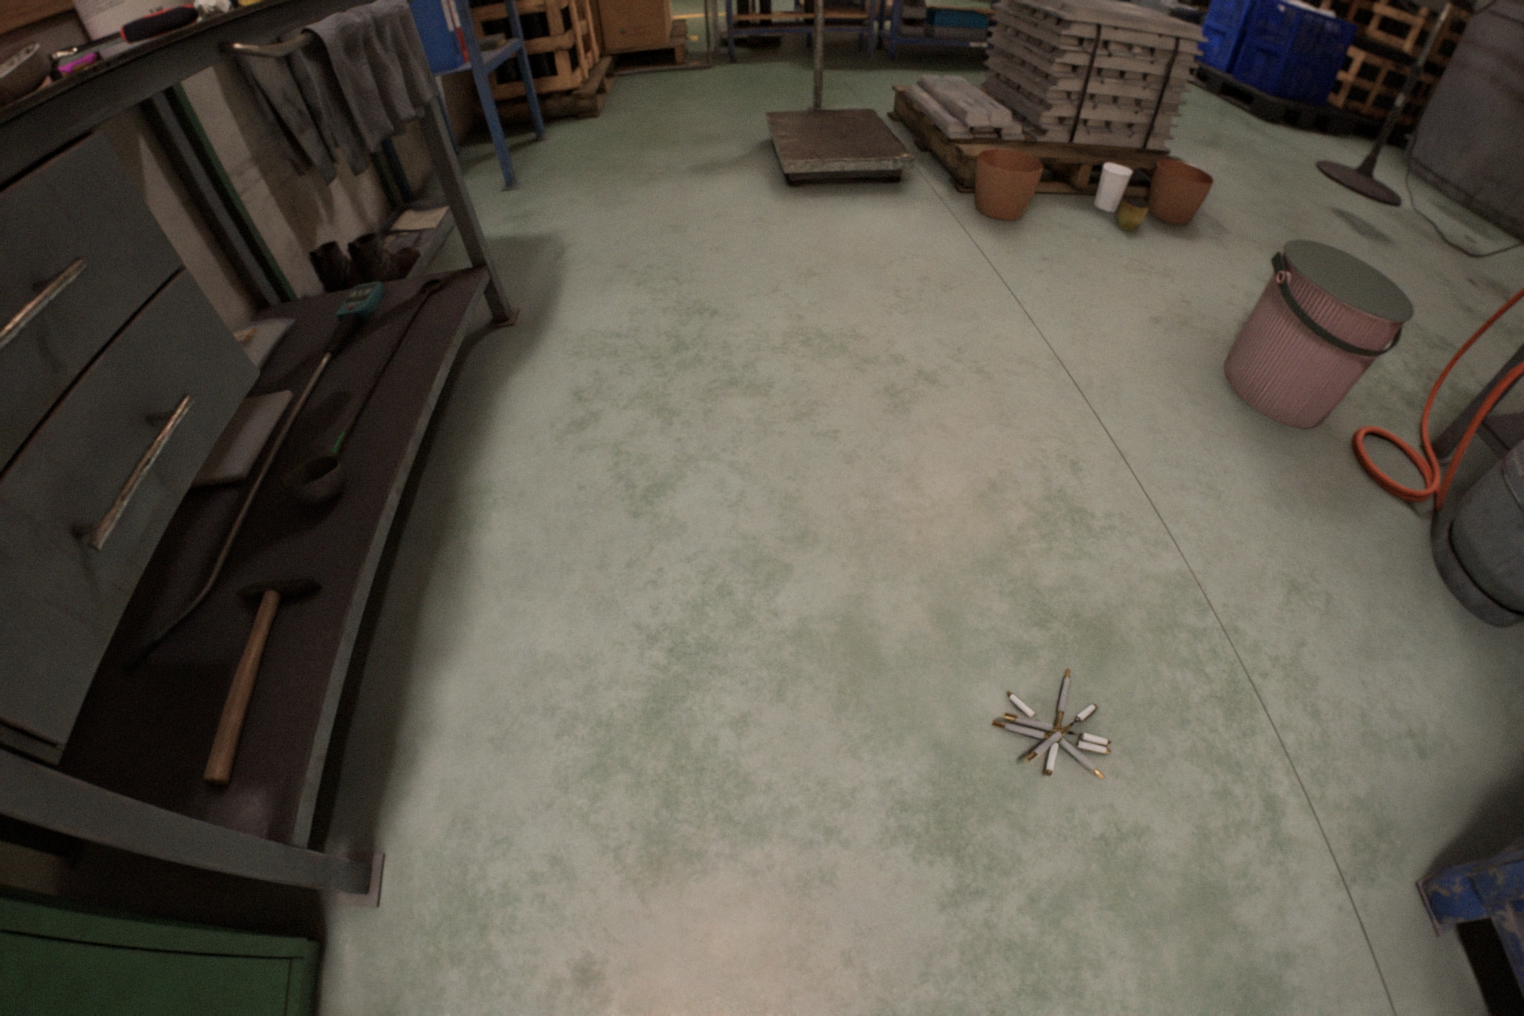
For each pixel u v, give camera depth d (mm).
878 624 873
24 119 254
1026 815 688
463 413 1177
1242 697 774
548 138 2355
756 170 2011
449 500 1023
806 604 895
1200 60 3644
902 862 657
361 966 540
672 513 1007
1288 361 1083
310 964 518
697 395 1205
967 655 838
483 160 2220
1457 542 861
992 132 1926
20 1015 194
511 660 825
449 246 1693
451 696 784
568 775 721
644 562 942
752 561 945
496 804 690
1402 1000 472
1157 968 554
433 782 701
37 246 276
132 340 375
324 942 550
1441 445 1083
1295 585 898
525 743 746
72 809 271
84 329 325
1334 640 824
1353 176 2395
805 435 1130
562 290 1485
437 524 987
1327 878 592
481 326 1387
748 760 742
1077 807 691
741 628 868
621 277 1520
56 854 519
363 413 936
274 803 518
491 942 579
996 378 1246
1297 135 2980
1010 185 1652
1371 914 551
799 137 1952
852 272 1528
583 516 1002
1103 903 611
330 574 720
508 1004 535
